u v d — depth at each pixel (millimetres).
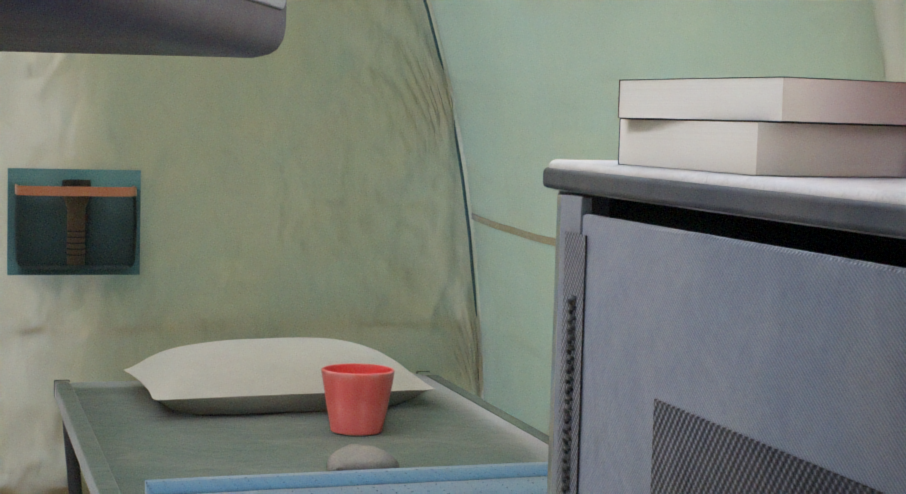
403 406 2558
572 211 773
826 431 548
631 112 718
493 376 2971
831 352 545
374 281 2961
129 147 2801
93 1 481
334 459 1998
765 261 589
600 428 737
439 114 2980
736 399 610
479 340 3042
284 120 2884
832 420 544
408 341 3001
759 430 593
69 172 2764
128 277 2816
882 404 515
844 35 1652
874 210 520
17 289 2759
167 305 2849
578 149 2348
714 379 628
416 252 2984
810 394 558
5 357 2764
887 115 639
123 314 2821
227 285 2878
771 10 1754
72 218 2702
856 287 530
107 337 2818
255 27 670
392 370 2339
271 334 2908
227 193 2866
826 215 548
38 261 2698
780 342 578
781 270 578
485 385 3040
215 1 605
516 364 2798
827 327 548
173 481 1773
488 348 2999
